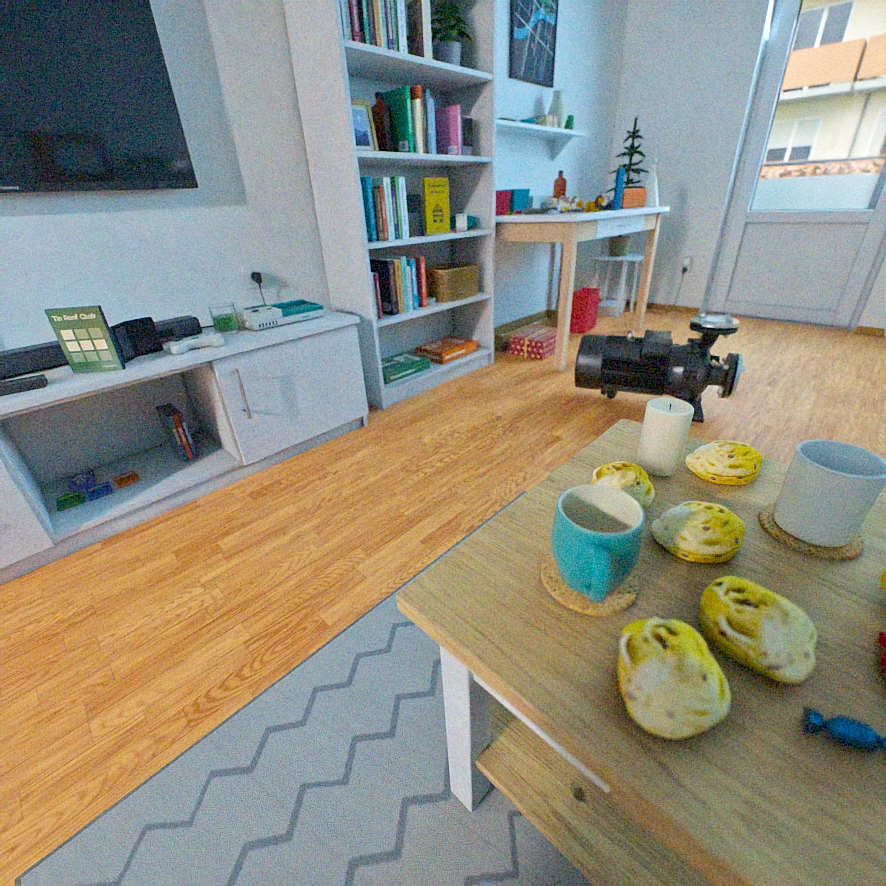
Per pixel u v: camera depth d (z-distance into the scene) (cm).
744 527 47.0
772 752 30.9
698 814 28.0
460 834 61.9
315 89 148.9
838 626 39.5
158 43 122.2
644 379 174.2
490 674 37.6
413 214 207.6
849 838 26.4
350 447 166.3
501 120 210.0
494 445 162.5
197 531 126.0
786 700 34.0
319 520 128.0
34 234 120.7
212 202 149.6
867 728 30.0
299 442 158.4
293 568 111.2
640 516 40.4
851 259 262.7
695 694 31.3
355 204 156.8
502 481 141.4
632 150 282.3
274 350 140.8
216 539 122.5
